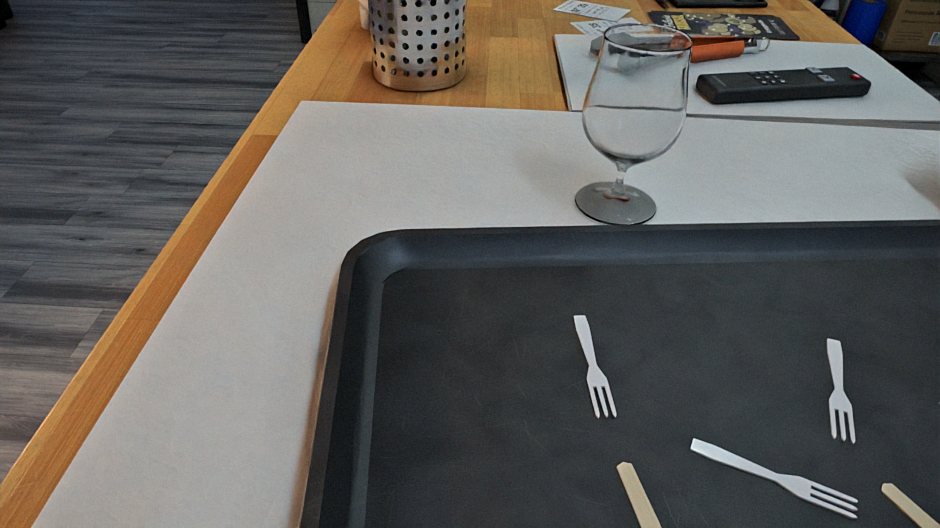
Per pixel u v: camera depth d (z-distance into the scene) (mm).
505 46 903
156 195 2224
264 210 545
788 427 360
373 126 671
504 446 349
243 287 466
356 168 602
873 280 464
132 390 390
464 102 754
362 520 313
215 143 2526
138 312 464
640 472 337
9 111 2737
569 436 354
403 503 321
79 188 2254
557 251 478
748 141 657
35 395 1524
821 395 379
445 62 760
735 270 471
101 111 2743
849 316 433
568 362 398
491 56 871
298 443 361
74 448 372
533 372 391
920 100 757
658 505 322
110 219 2106
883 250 488
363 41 911
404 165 607
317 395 388
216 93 2900
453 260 473
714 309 437
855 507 321
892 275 469
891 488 328
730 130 676
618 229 481
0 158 2416
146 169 2363
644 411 368
